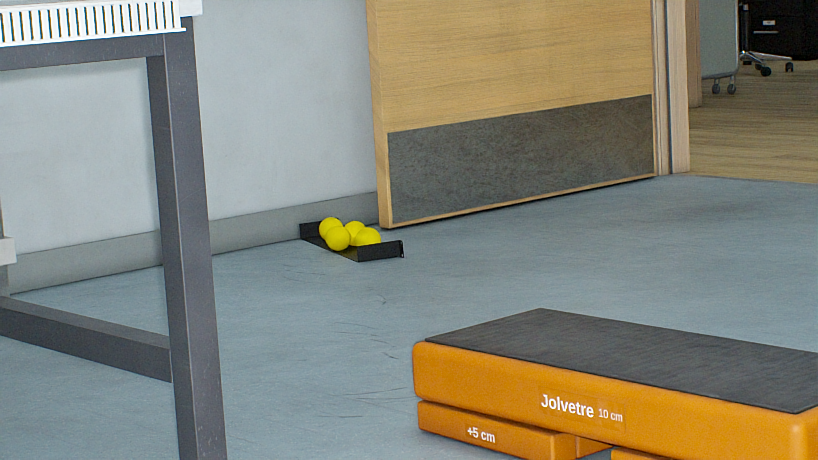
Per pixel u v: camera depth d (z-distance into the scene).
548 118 4.805
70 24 1.961
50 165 3.904
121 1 2.002
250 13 4.256
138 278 3.960
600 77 4.943
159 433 2.603
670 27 5.151
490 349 2.402
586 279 3.626
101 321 2.406
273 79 4.322
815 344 2.924
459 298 3.503
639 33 5.046
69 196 3.945
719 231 4.132
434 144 4.512
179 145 2.124
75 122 3.940
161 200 2.157
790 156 5.482
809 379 2.136
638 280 3.581
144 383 2.930
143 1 2.023
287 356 3.070
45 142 3.890
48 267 3.909
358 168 4.541
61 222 3.936
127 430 2.631
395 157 4.421
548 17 4.773
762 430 2.014
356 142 4.529
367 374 2.900
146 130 4.074
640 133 5.084
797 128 6.282
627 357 2.307
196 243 2.154
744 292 3.394
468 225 4.456
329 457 2.422
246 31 4.252
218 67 4.203
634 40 5.033
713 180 5.031
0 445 2.589
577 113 4.886
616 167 5.022
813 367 2.194
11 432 2.660
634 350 2.345
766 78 8.657
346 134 4.503
